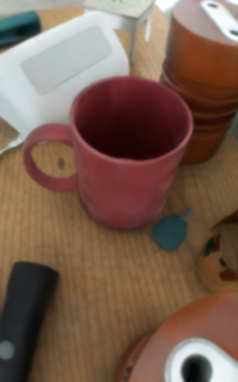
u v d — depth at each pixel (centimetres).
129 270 22.7
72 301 21.2
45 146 28.9
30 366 17.1
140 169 16.7
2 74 24.5
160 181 18.8
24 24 36.6
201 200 26.5
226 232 24.9
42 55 26.2
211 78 20.1
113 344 19.8
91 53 29.1
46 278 19.0
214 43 17.9
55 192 26.1
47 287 18.9
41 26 38.4
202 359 8.5
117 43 30.9
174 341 8.5
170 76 23.0
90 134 23.1
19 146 28.7
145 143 25.6
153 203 21.4
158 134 23.7
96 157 16.6
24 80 25.4
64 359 19.1
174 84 22.5
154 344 8.5
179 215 25.6
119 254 23.3
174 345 8.5
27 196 25.7
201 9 20.2
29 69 25.6
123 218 22.3
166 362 8.2
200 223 25.3
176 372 8.1
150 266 23.0
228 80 20.0
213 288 21.0
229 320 8.9
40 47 26.0
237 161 29.3
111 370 18.9
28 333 17.3
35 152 28.4
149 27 38.3
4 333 16.9
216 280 19.9
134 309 21.2
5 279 21.8
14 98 25.5
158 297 21.7
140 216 22.4
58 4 52.1
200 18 19.3
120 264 22.9
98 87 20.0
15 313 17.5
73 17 43.0
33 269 18.8
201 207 26.1
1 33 35.7
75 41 28.0
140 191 18.9
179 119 20.2
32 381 18.2
